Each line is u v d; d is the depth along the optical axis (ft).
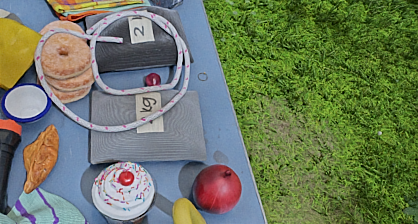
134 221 1.967
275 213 4.526
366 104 5.510
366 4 6.587
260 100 5.303
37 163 2.109
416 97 5.697
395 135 5.307
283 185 4.717
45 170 2.147
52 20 2.804
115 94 2.321
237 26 5.938
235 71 5.497
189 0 3.087
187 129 2.319
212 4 6.104
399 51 6.128
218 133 2.518
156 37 2.593
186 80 2.532
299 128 5.159
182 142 2.255
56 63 2.274
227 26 5.911
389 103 5.574
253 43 5.807
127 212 1.866
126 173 1.791
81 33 2.507
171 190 2.284
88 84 2.408
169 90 2.433
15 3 2.838
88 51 2.366
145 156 2.254
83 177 2.254
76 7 2.755
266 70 5.580
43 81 2.273
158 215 2.201
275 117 5.196
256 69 5.565
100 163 2.310
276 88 5.442
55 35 2.373
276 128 5.112
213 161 2.413
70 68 2.281
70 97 2.426
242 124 5.074
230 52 5.661
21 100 2.389
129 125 2.188
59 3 2.768
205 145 2.462
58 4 2.732
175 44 2.610
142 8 2.712
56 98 2.312
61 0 2.833
